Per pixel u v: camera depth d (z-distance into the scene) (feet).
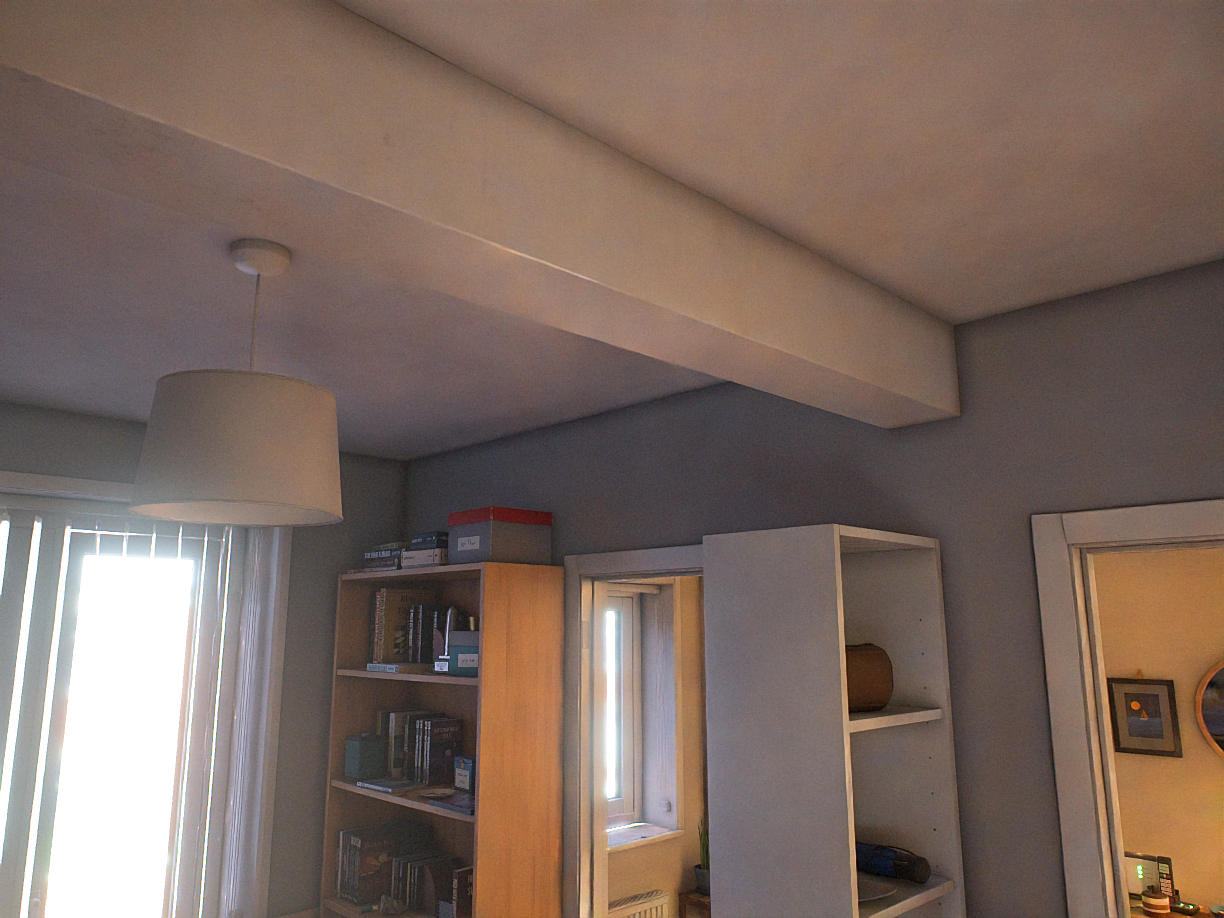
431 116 3.021
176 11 2.446
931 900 5.328
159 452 4.048
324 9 2.781
